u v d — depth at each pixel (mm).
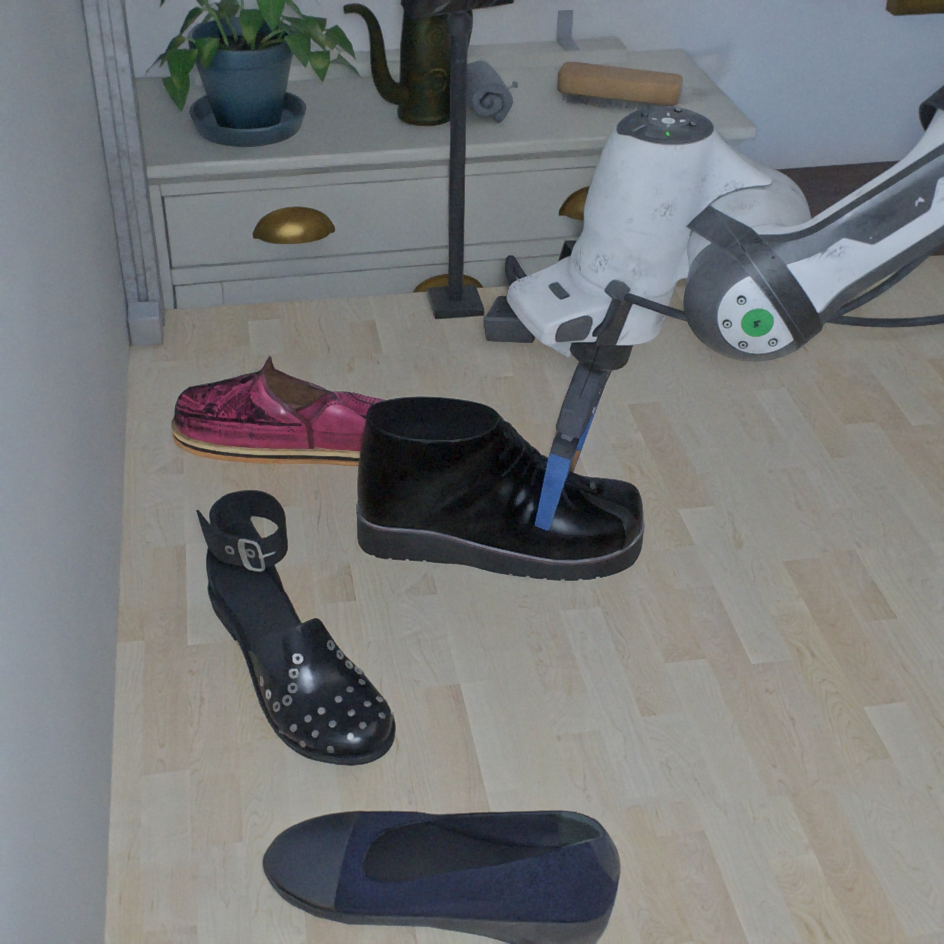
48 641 810
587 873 883
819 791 1048
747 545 1288
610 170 1020
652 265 1052
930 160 917
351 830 957
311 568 1248
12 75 870
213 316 1613
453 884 903
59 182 1059
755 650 1173
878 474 1384
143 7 1789
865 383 1523
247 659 1128
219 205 1674
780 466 1392
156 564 1248
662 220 1022
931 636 1192
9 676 682
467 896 900
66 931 781
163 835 1002
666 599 1224
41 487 836
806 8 1982
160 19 1802
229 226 1693
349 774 1052
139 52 1822
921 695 1134
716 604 1220
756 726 1102
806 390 1509
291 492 1340
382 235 1744
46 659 797
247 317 1613
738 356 999
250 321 1606
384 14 1860
